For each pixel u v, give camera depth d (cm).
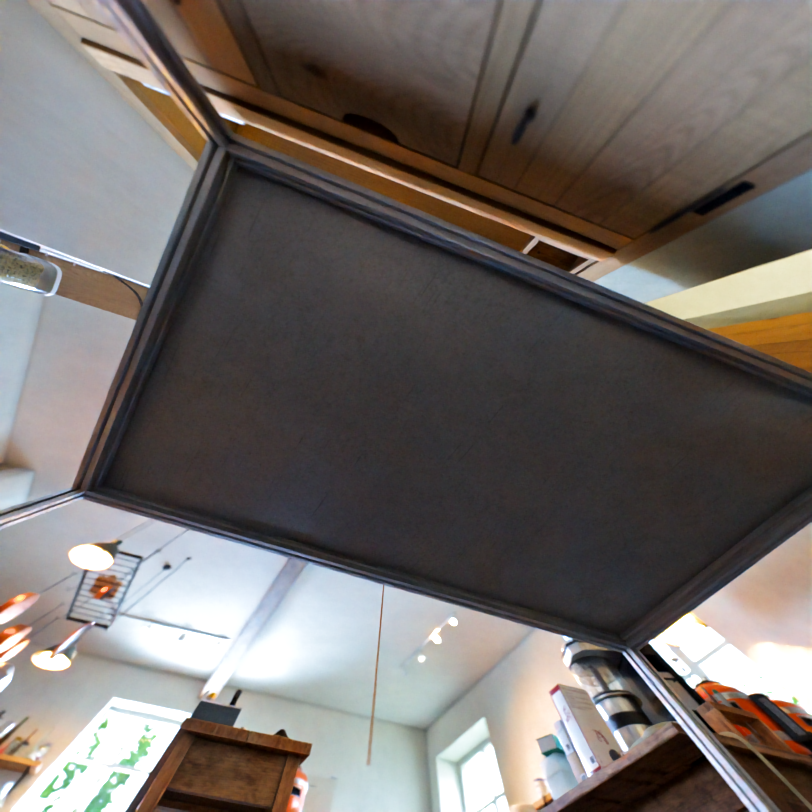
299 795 170.0
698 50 24.4
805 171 30.4
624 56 26.2
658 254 49.4
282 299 55.4
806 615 169.7
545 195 44.8
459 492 67.6
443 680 347.4
